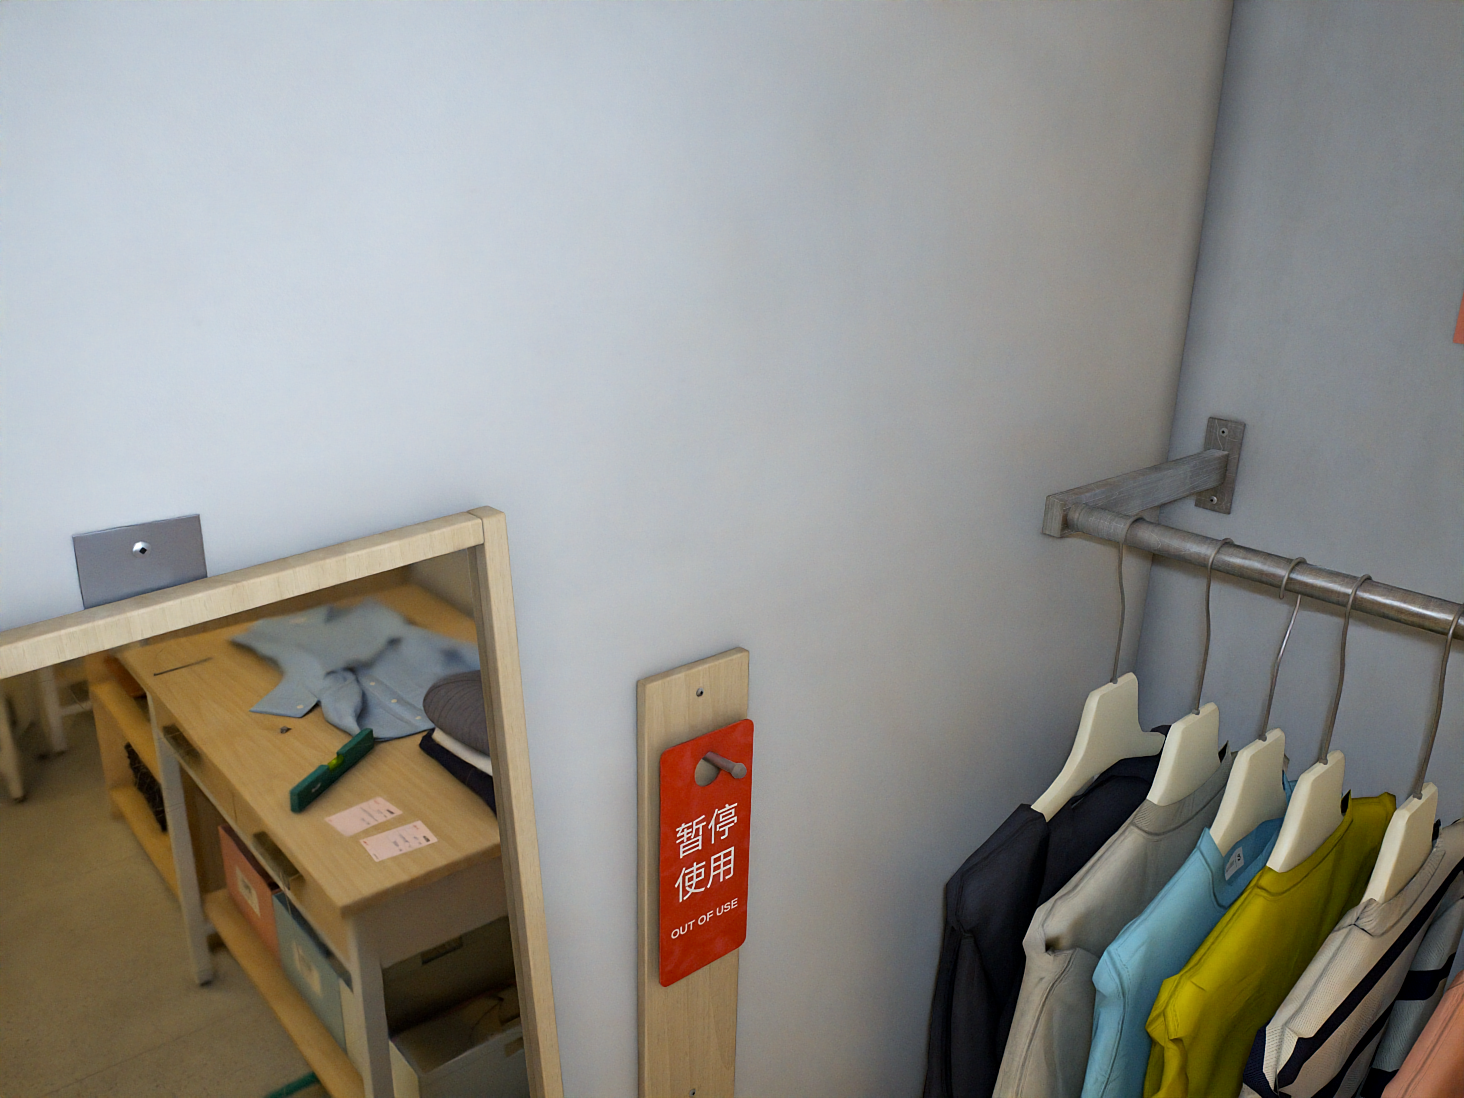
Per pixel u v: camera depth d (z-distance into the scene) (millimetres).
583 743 796
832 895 1049
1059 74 955
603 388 728
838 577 934
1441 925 997
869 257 859
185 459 568
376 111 586
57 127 494
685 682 830
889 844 1090
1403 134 1023
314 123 567
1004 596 1110
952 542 1028
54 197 500
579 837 817
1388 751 1143
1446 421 1044
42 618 542
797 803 977
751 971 997
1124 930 844
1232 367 1188
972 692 1117
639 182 705
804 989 1059
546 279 679
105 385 534
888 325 894
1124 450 1193
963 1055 999
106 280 523
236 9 529
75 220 508
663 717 825
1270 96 1104
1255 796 935
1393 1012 999
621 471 755
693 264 750
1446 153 1001
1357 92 1045
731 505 831
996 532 1072
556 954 832
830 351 858
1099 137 1017
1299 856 897
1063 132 979
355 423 623
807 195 801
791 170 785
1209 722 982
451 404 659
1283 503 1176
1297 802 876
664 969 880
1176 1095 838
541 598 739
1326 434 1129
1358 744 1165
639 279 724
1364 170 1054
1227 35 1118
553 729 774
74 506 539
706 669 841
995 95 907
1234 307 1174
